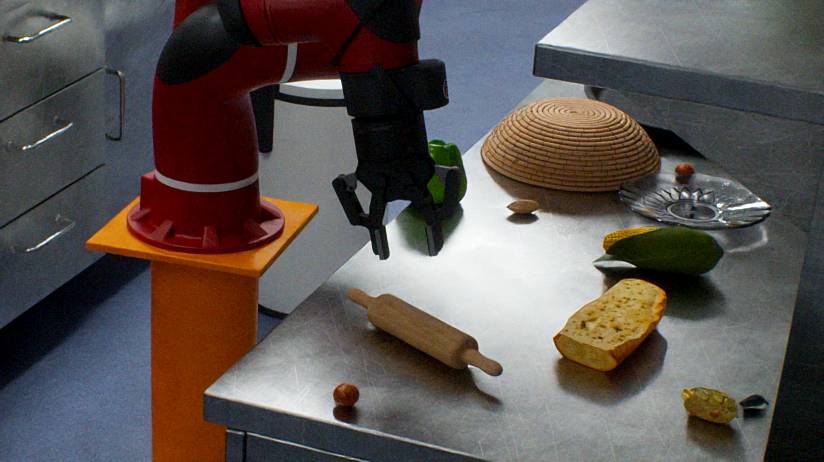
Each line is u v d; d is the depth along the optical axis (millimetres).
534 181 2382
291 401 1803
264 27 1823
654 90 1519
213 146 2273
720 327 2016
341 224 3735
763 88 1483
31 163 3361
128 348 3677
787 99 1479
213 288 2370
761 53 1552
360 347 1922
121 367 3599
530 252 2181
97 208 3656
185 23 2175
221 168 2295
